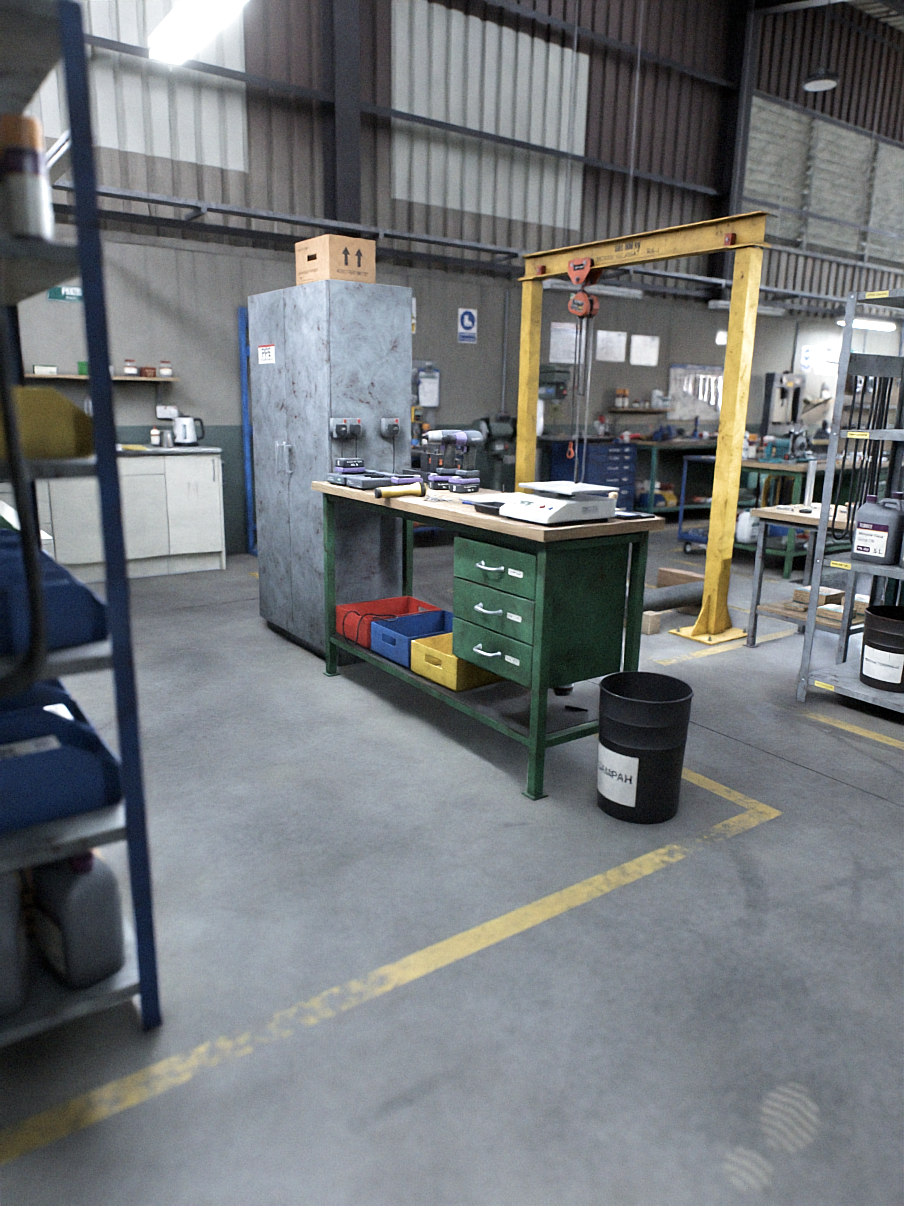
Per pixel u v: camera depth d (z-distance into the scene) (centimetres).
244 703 361.2
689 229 461.7
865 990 192.0
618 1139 152.0
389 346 390.6
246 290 653.1
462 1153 148.6
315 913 216.3
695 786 292.0
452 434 338.3
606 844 252.8
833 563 356.7
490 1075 165.8
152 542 594.6
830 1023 181.6
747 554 740.1
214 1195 139.9
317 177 692.4
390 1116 155.9
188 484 600.7
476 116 765.4
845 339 340.0
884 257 1182.9
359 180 688.1
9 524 243.5
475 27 746.2
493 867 239.1
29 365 578.0
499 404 818.1
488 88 766.5
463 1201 139.7
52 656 153.2
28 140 136.9
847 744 330.8
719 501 462.3
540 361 836.3
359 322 379.3
